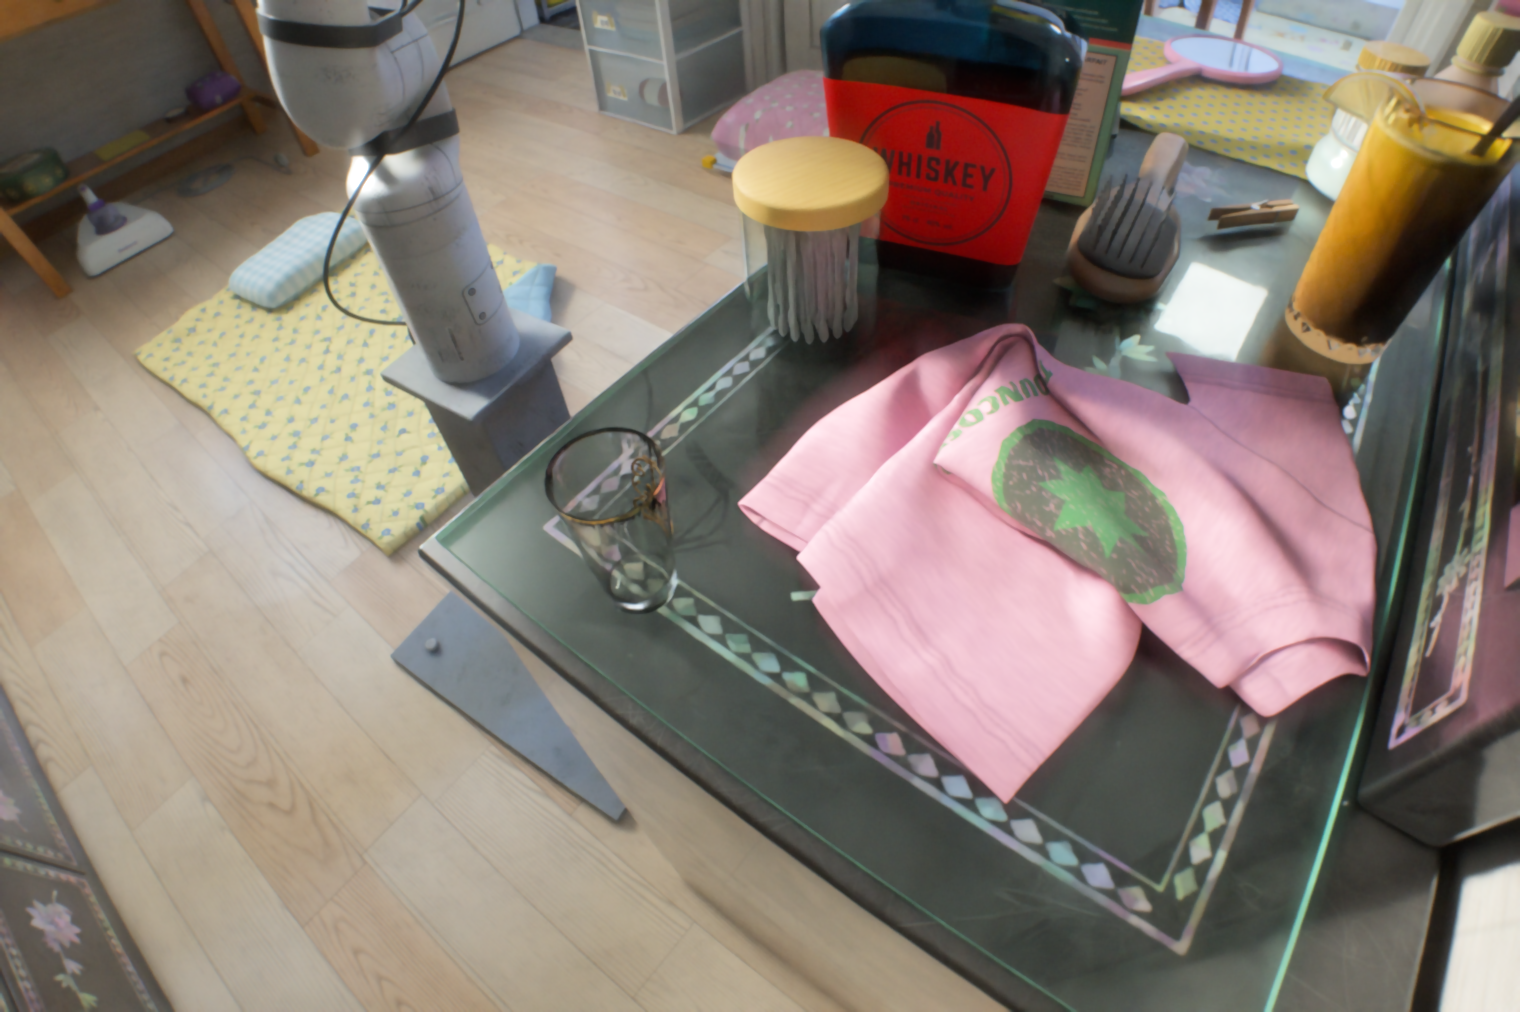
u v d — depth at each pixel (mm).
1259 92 621
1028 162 368
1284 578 290
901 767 274
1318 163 500
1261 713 267
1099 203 459
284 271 1650
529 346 723
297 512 1287
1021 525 323
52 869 752
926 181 398
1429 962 230
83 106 1991
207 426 1446
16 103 1862
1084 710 276
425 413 1407
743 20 2061
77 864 801
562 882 896
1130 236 434
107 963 700
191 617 1156
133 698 1064
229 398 1461
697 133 2091
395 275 603
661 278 1650
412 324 649
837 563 312
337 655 1105
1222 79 621
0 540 1282
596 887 891
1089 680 283
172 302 1752
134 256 1922
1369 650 277
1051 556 319
